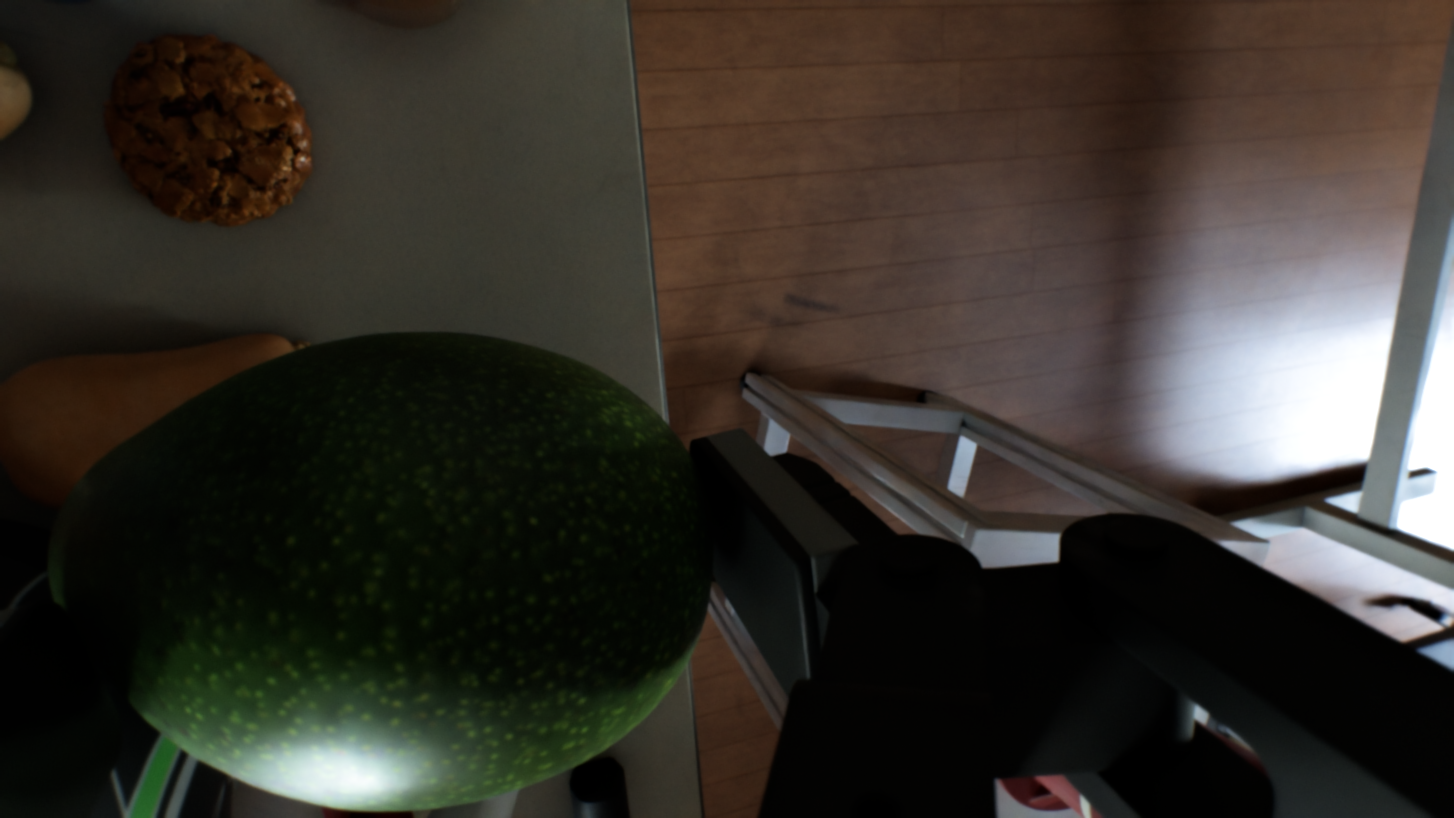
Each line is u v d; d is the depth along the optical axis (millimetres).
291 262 387
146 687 81
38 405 320
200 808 320
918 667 59
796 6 1154
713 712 1444
